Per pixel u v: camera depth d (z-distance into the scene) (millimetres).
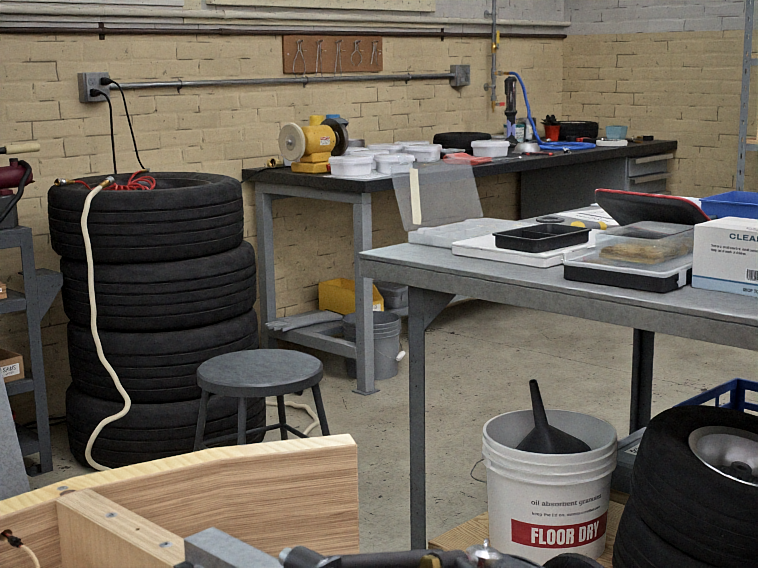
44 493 1241
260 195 4234
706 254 1754
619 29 5525
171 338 3146
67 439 3543
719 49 5151
